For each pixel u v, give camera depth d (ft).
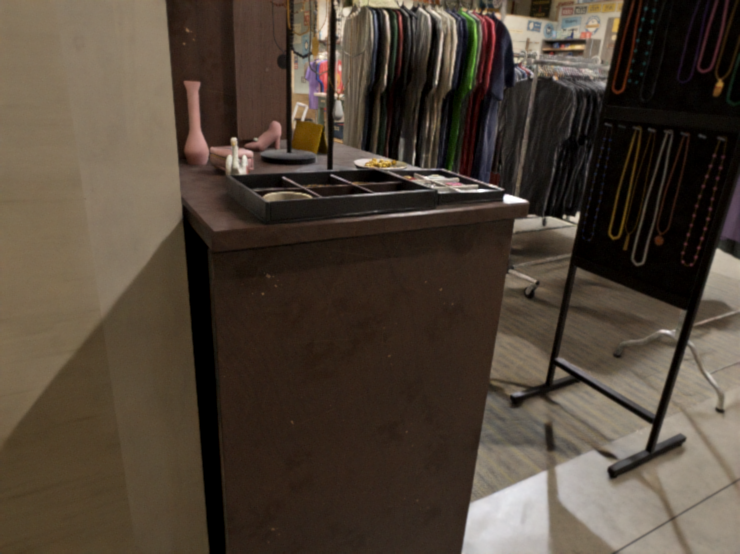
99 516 2.761
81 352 2.427
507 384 7.188
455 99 7.252
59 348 2.373
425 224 2.612
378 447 3.049
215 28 3.454
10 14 1.895
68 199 2.187
